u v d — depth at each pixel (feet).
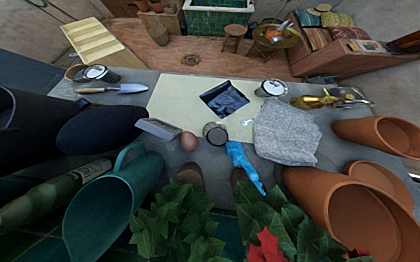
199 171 0.904
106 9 6.619
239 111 1.281
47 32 4.868
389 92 3.211
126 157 1.077
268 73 4.848
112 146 0.889
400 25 3.206
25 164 0.786
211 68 5.026
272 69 4.956
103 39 3.913
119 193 0.804
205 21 5.237
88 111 0.856
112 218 0.660
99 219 0.627
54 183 0.652
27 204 0.543
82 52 3.390
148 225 0.434
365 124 0.914
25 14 4.247
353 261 0.357
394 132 0.954
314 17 4.689
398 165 1.020
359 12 4.202
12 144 0.661
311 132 1.111
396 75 3.137
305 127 1.128
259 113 1.245
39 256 0.512
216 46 5.749
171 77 1.532
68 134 0.724
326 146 1.103
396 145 0.914
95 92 1.440
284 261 0.342
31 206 0.546
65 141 0.712
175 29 5.889
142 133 1.184
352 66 3.462
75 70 1.573
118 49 3.648
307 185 0.723
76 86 1.489
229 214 0.845
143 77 1.550
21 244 0.546
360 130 0.925
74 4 5.611
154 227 0.439
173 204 0.527
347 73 3.917
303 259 0.420
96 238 0.562
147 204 0.854
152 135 1.173
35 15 4.480
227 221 0.786
